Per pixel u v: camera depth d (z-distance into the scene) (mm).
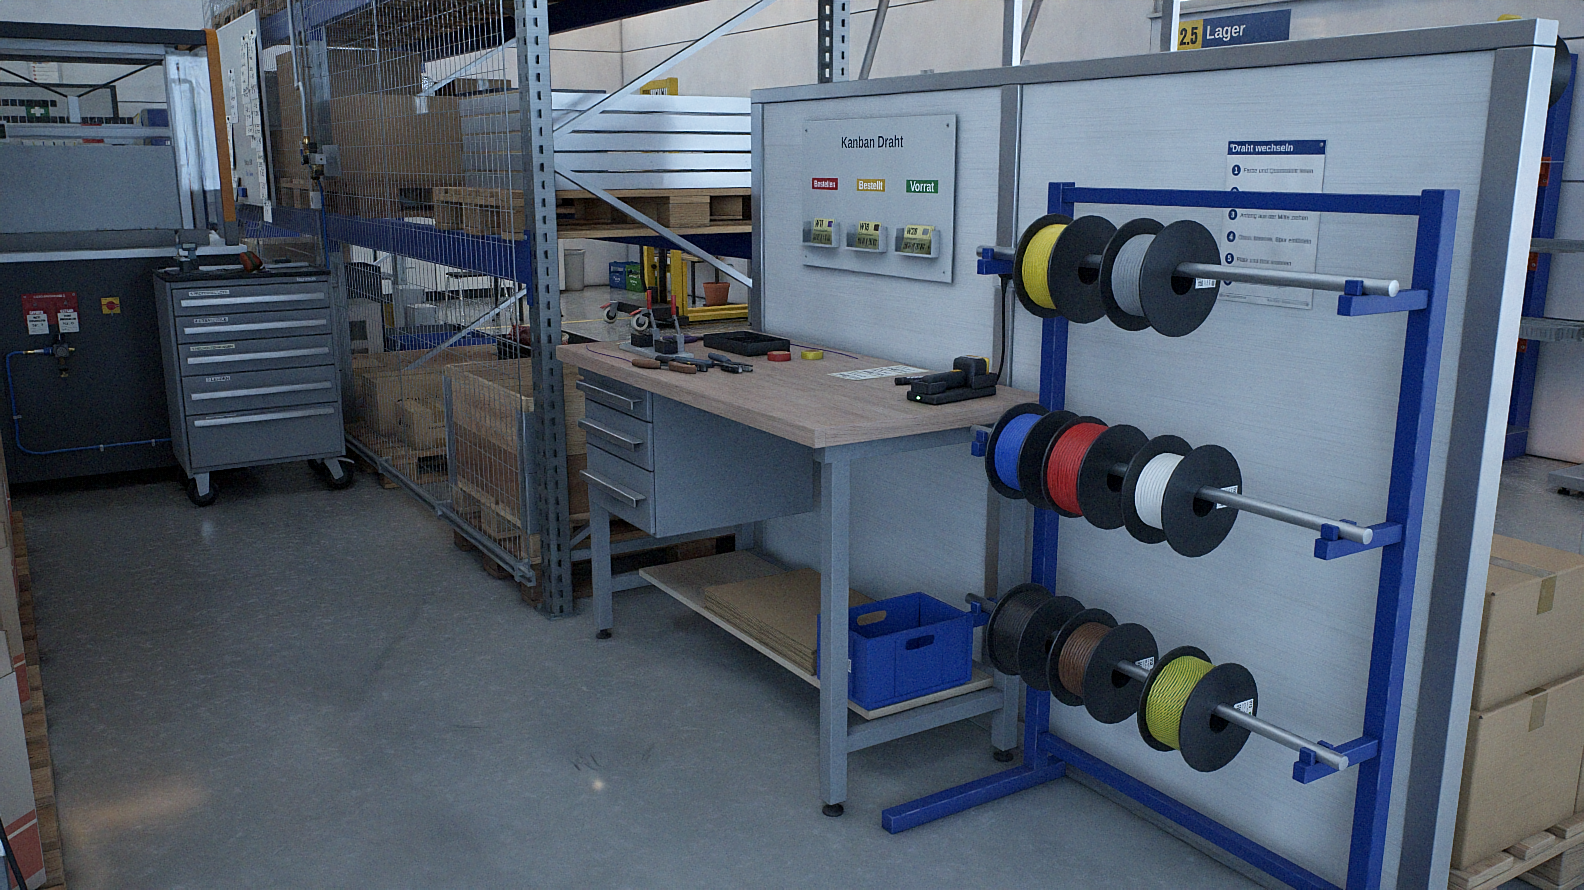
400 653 3686
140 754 3062
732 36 11980
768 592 3407
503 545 4236
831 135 3467
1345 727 2323
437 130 5480
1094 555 2821
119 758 3042
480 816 2770
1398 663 2091
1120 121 2606
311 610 4039
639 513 3373
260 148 6700
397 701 3359
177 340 5039
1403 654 2094
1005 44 3050
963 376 2807
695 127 4112
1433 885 2213
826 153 3498
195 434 5136
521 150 3720
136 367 5469
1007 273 2573
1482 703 2242
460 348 7374
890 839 2673
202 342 5453
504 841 2668
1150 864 2576
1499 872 2314
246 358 5150
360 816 2771
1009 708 2987
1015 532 2887
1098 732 2879
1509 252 1961
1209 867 2565
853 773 2960
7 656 2242
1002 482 2545
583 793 2870
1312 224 2253
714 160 4174
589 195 3903
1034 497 2470
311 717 3264
